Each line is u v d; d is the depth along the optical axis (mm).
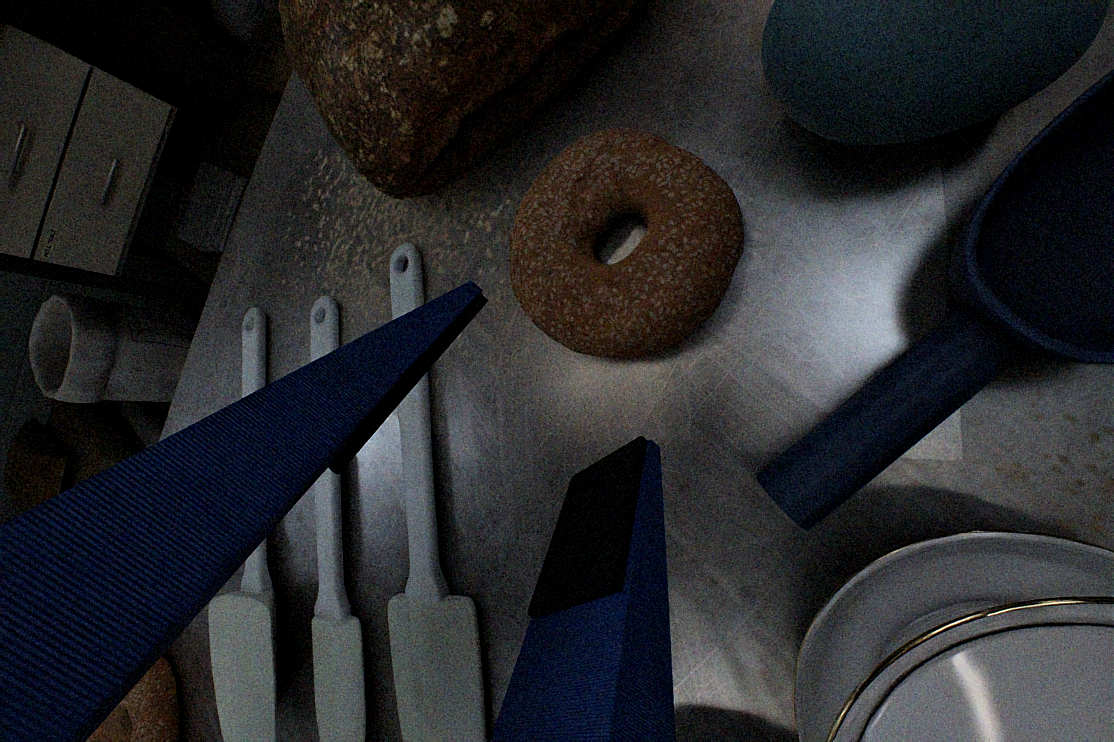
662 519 76
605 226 174
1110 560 97
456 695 188
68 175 1079
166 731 274
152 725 271
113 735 285
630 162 160
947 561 115
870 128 121
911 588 118
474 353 209
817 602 142
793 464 132
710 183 150
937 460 132
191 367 316
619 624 59
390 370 58
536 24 162
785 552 148
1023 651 77
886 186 144
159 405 1868
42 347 1447
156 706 275
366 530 228
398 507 220
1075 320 118
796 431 150
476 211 216
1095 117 111
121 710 293
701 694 154
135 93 1116
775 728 144
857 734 87
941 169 138
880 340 142
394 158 186
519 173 208
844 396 145
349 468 237
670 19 182
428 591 197
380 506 226
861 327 144
